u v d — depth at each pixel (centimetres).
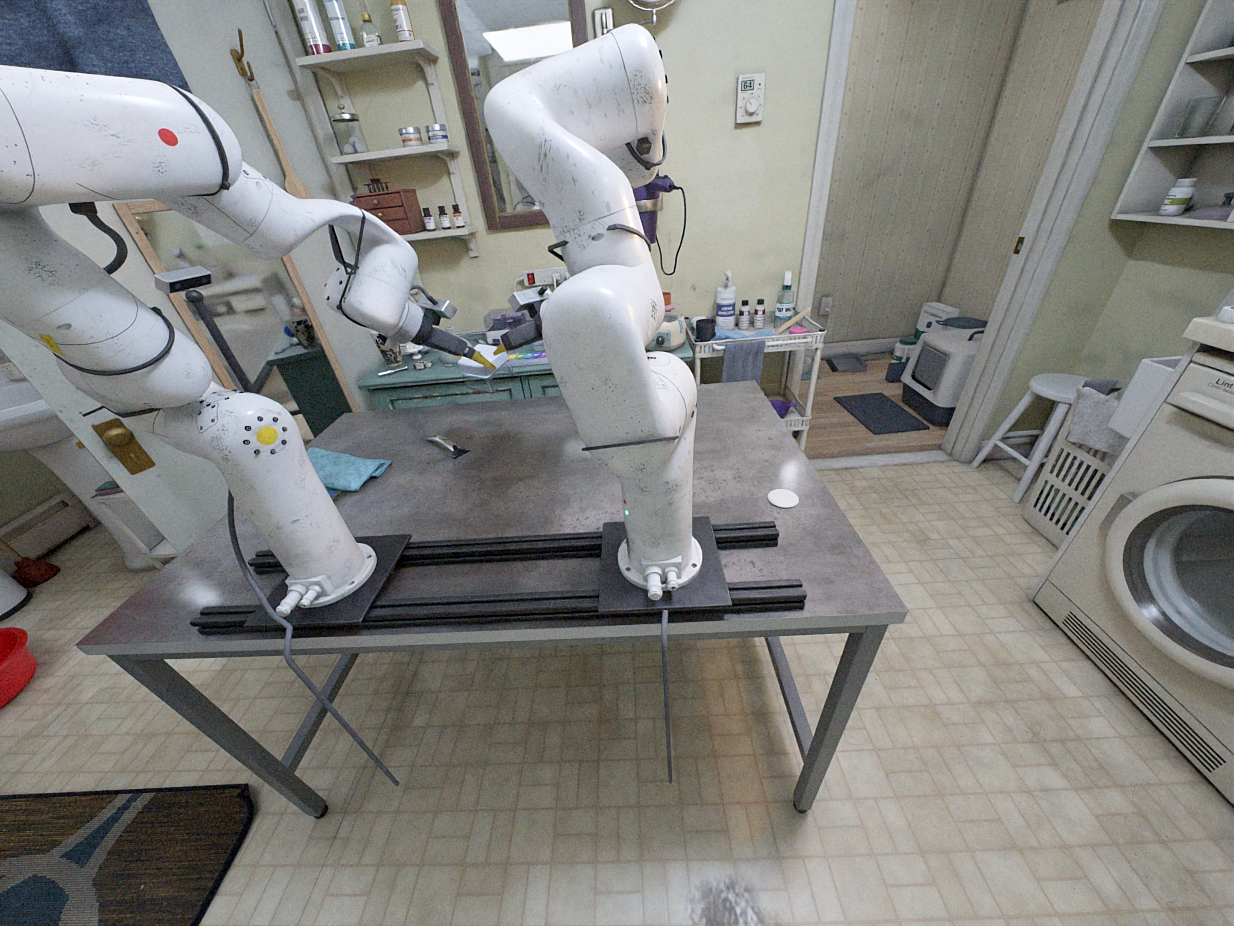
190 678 143.4
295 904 93.3
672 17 121.4
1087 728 107.1
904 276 290.9
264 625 60.9
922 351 234.3
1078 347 172.9
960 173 258.4
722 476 86.4
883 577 62.2
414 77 128.9
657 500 52.6
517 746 116.8
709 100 131.6
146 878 98.2
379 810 107.0
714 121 134.4
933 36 225.1
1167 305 144.5
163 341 42.9
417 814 105.6
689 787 105.3
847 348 317.2
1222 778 92.1
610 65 37.5
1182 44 122.7
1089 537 117.9
